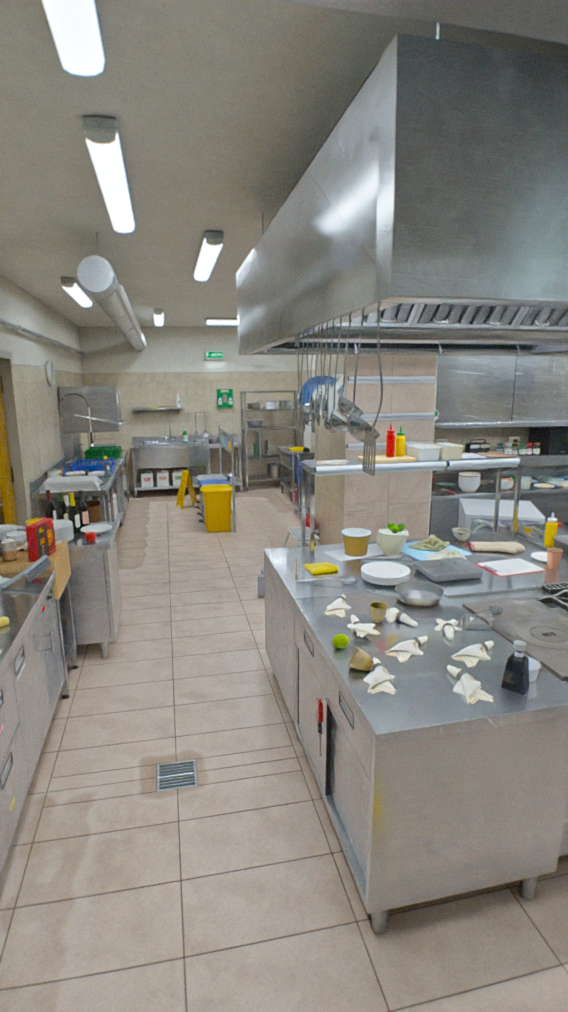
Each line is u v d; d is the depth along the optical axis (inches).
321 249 62.62
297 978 68.53
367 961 70.49
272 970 69.57
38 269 181.76
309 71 67.54
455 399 199.92
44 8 51.94
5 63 64.27
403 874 70.76
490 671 78.11
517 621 93.57
